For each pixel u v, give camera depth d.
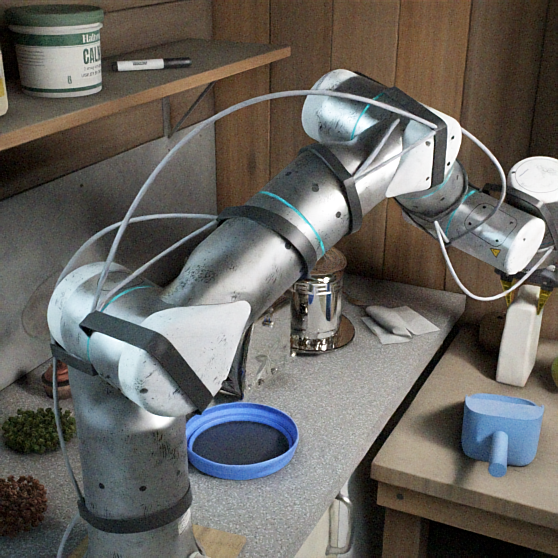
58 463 1.334
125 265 1.803
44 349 1.615
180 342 0.851
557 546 1.379
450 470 1.435
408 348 1.686
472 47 1.706
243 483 1.290
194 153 1.965
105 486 0.986
